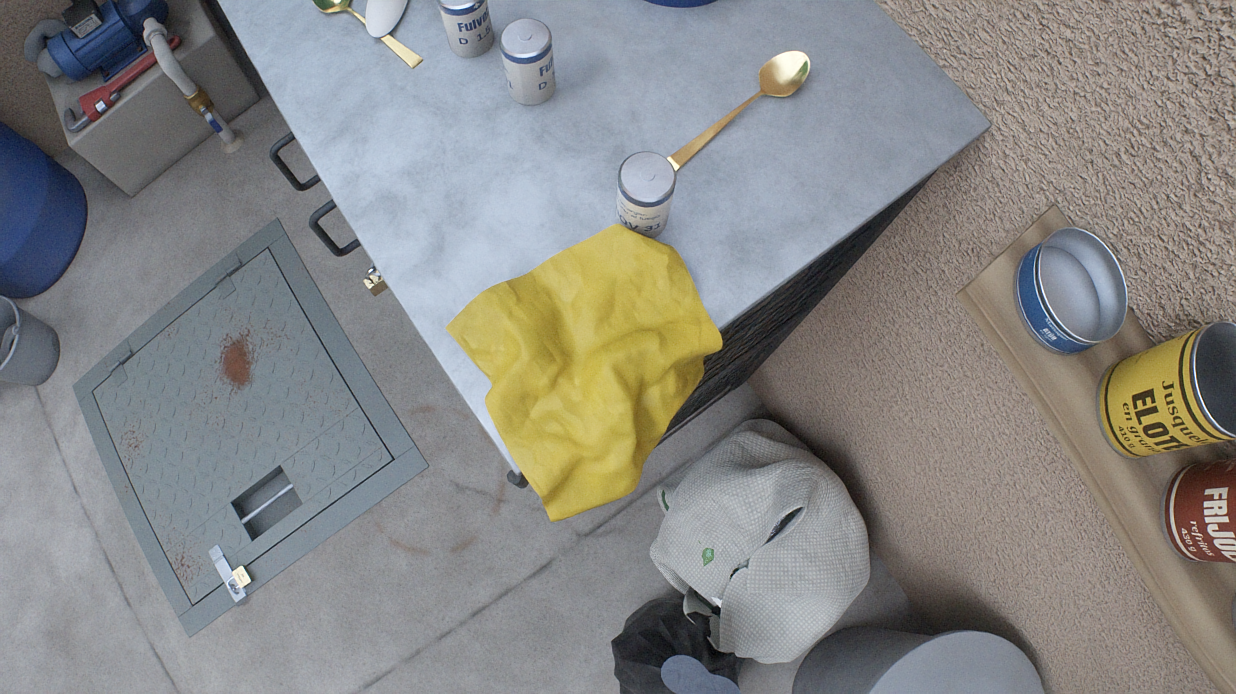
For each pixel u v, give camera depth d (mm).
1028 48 421
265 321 1501
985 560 967
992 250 598
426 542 1402
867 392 1018
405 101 493
